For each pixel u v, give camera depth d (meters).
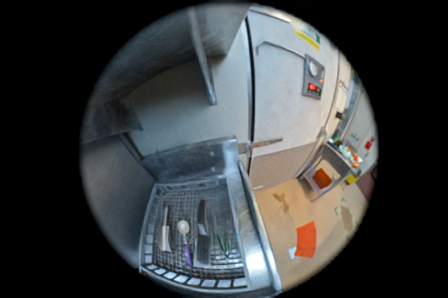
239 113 0.355
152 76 0.155
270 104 0.339
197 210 0.337
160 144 0.376
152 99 0.224
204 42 0.089
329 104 0.322
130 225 0.127
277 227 0.694
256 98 0.315
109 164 0.130
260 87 0.281
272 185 1.079
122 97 0.128
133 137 0.294
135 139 0.306
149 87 0.185
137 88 0.161
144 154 0.387
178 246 0.187
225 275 0.093
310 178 0.885
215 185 0.436
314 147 0.683
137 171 0.308
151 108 0.246
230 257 0.166
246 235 0.239
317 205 0.690
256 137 0.461
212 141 0.377
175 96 0.252
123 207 0.141
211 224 0.283
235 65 0.212
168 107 0.272
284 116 0.389
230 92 0.287
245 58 0.193
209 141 0.380
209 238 0.228
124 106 0.155
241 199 0.381
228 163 0.462
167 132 0.344
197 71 0.208
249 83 0.268
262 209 0.944
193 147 0.359
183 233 0.222
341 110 0.344
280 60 0.187
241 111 0.350
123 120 0.165
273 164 0.685
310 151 0.711
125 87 0.095
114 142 0.166
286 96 0.310
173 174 0.456
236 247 0.195
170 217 0.293
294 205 0.852
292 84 0.264
